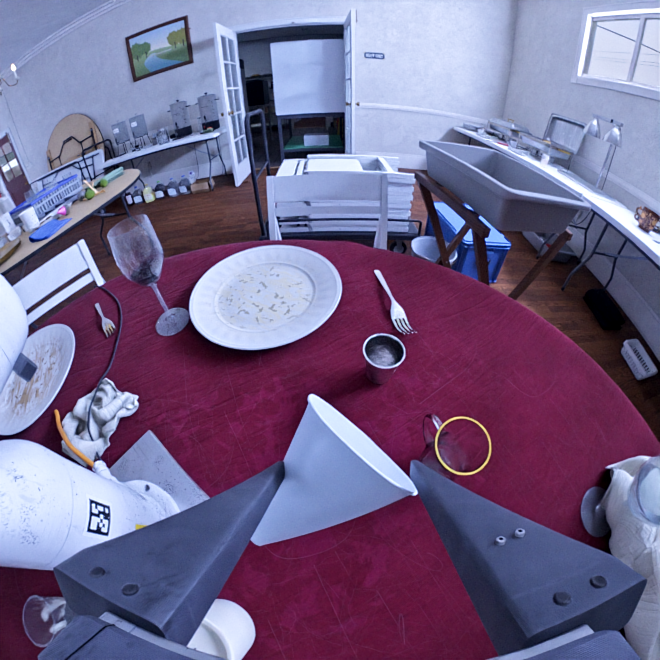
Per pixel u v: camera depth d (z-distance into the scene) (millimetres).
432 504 99
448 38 2074
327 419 210
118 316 479
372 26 2088
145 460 277
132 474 261
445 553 208
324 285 489
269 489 121
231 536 73
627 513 143
